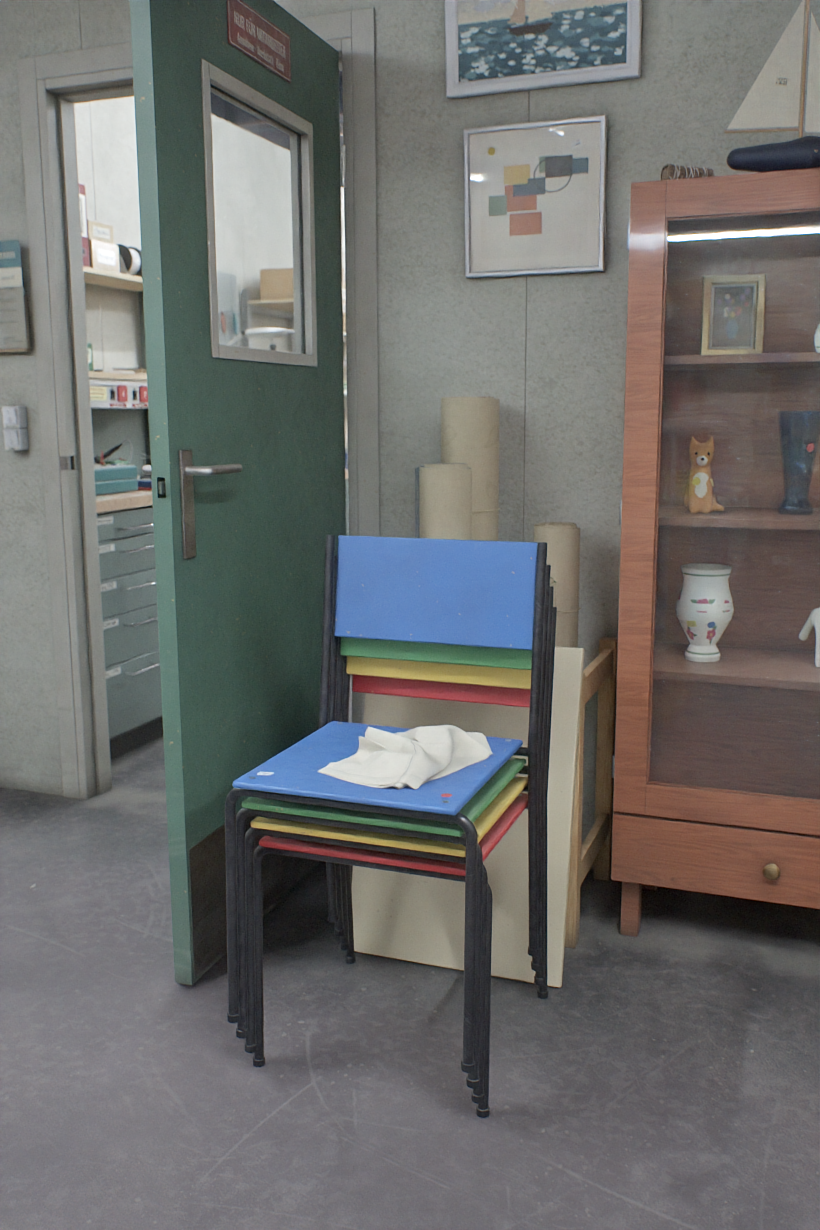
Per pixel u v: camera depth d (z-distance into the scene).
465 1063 1.784
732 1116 1.885
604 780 2.794
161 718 4.125
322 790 1.802
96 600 3.422
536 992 2.292
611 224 2.622
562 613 2.661
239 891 1.930
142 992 2.302
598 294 2.659
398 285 2.831
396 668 2.244
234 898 1.904
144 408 4.743
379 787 1.810
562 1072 2.014
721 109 2.497
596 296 2.662
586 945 2.493
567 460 2.753
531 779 2.079
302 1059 2.059
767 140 2.474
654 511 2.321
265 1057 2.067
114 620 3.717
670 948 2.477
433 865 1.839
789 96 2.271
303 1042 2.115
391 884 2.441
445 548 2.128
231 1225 1.639
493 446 2.677
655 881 2.455
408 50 2.723
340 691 2.273
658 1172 1.747
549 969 2.311
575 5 2.549
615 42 2.536
